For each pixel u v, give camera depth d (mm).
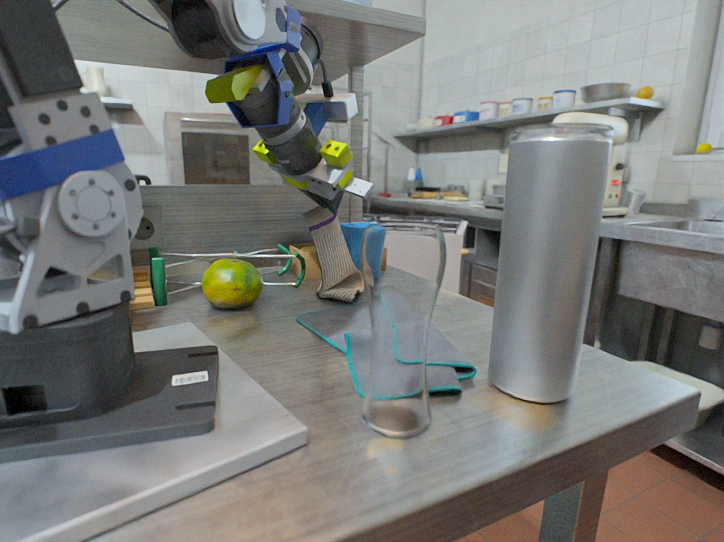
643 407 332
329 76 913
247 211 781
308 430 297
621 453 318
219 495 235
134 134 2749
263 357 415
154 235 682
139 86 2703
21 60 219
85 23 597
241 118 465
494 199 2265
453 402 337
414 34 632
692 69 1842
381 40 663
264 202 791
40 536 189
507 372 342
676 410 344
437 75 3391
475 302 607
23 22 217
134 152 2772
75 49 724
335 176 482
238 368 359
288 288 667
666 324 1940
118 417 266
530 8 2530
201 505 227
